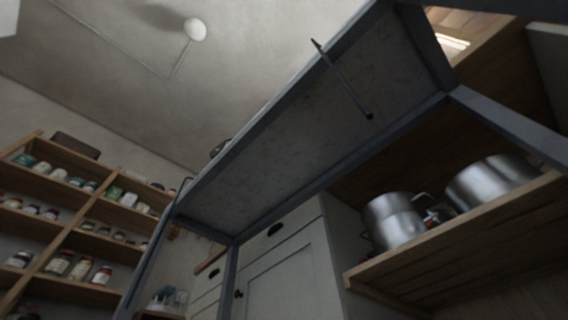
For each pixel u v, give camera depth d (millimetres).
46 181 1591
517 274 661
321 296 616
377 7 454
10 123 1882
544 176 418
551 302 655
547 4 194
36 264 1283
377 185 936
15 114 1948
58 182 1602
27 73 2081
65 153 1789
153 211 2252
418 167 882
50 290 1370
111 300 1502
